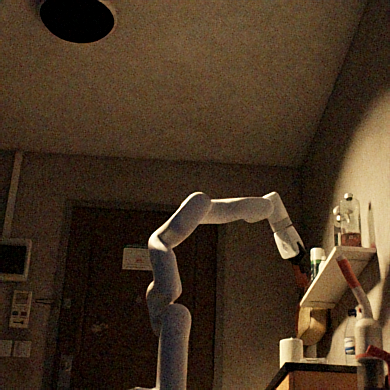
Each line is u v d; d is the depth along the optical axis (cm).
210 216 257.1
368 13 297.8
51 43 335.7
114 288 399.0
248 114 383.8
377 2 284.9
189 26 320.2
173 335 233.0
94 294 397.1
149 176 428.3
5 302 392.9
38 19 320.4
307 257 399.4
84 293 397.3
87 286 399.2
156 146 419.4
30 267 401.7
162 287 240.0
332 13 308.2
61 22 309.5
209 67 347.2
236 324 393.3
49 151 430.6
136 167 430.4
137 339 387.8
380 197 265.2
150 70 351.6
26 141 420.9
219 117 387.8
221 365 382.7
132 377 379.3
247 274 405.5
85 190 422.7
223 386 379.2
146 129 402.5
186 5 307.7
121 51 338.9
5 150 431.4
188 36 326.6
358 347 228.9
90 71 354.6
